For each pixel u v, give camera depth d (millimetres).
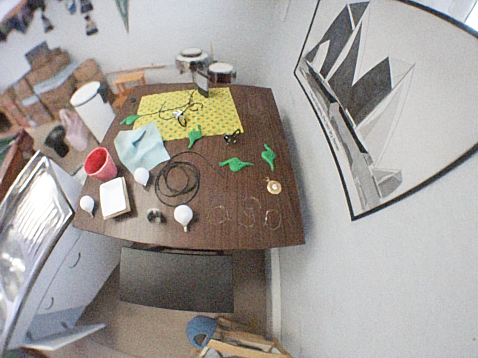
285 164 595
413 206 225
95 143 1567
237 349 410
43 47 854
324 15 457
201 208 483
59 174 561
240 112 716
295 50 829
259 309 959
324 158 633
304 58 718
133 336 691
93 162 448
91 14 851
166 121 644
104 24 1029
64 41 971
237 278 1085
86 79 1330
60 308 383
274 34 1180
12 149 532
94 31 1038
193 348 729
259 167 577
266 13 1191
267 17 1231
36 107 1328
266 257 1119
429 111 171
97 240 637
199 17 1226
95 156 450
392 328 151
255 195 521
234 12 1194
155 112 661
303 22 663
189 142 603
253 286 1058
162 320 829
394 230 269
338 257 469
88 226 394
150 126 622
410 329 104
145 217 446
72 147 1500
